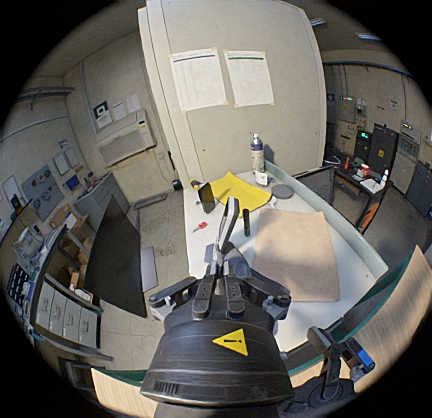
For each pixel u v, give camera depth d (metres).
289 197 0.481
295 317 0.199
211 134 0.599
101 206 1.637
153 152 2.125
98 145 1.561
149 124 1.786
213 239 0.403
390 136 1.066
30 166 0.513
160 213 2.178
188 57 0.352
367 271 0.202
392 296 0.099
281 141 0.693
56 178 1.052
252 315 0.083
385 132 1.151
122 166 2.100
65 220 1.043
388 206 1.218
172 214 2.095
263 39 0.316
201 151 0.638
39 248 0.559
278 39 0.310
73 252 1.179
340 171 0.880
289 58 0.390
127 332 0.788
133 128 1.631
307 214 0.396
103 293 0.610
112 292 0.707
